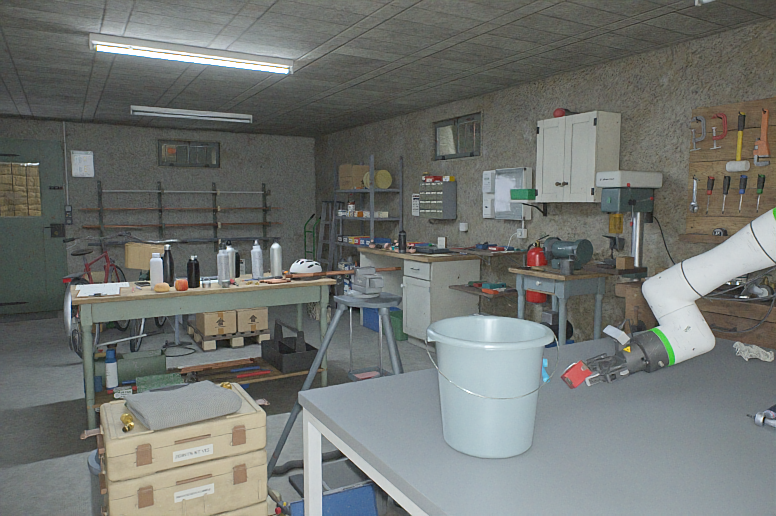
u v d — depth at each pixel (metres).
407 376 1.809
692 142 3.299
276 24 3.072
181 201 7.541
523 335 1.371
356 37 3.313
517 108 4.668
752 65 3.075
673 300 1.475
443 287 4.954
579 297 4.190
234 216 7.913
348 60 3.850
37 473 2.760
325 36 3.293
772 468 1.185
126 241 7.153
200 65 3.993
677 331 1.450
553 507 1.032
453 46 3.502
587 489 1.097
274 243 3.967
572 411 1.507
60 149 6.784
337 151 7.749
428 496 1.071
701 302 2.710
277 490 2.599
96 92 4.979
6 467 2.823
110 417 1.657
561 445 1.296
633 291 2.974
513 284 4.811
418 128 5.983
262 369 3.857
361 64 3.961
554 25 3.085
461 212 5.392
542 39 3.350
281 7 2.804
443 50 3.594
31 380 4.200
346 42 3.416
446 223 5.607
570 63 3.928
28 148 6.603
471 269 5.095
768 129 2.972
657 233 3.617
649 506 1.036
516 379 1.189
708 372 1.854
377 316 5.748
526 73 4.233
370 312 5.878
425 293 4.966
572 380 1.454
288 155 8.229
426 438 1.334
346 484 2.518
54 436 3.197
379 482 1.257
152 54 3.412
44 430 3.280
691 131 3.335
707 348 1.448
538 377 1.237
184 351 5.020
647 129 3.642
